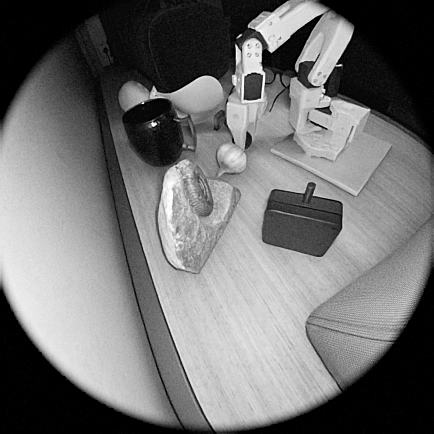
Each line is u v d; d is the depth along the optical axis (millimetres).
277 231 217
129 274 277
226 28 465
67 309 125
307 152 322
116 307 195
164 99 325
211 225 249
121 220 312
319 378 156
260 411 147
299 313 196
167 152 329
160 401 165
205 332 198
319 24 226
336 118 281
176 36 418
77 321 129
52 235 150
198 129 442
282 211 190
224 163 301
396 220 238
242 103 260
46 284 118
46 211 155
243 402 155
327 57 221
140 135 297
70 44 610
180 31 415
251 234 261
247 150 370
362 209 257
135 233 292
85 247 195
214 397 161
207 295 222
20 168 140
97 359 125
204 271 240
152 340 200
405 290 103
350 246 229
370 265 211
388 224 237
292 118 324
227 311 208
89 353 121
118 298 209
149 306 224
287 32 203
